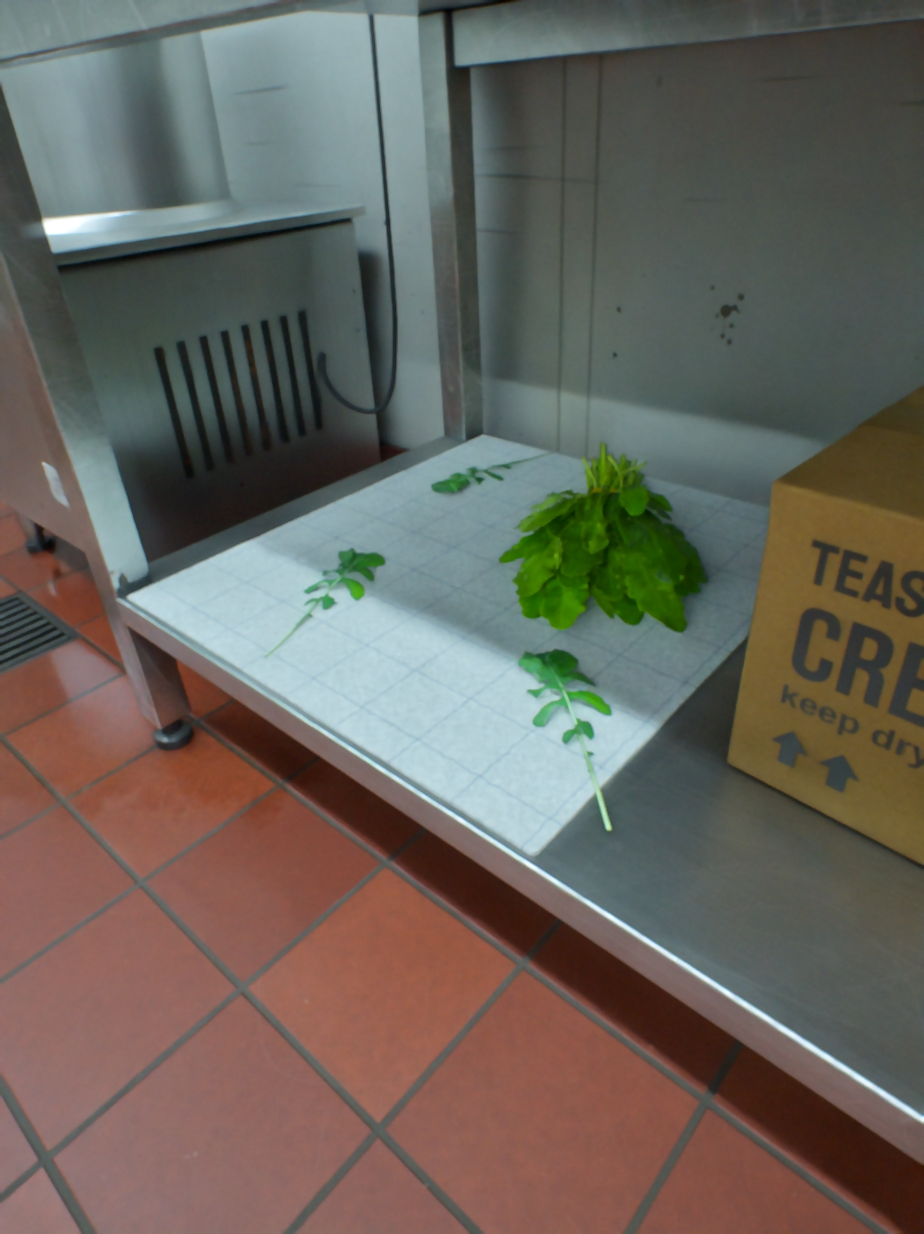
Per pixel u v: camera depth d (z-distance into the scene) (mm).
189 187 954
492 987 602
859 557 390
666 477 957
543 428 1052
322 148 1100
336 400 1119
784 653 446
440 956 627
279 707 592
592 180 857
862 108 669
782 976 388
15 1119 539
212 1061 566
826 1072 357
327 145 1092
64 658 1012
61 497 989
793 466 845
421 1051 564
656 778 506
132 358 881
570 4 720
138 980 623
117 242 821
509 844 467
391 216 1070
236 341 971
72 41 416
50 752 859
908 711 405
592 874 445
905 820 434
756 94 717
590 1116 522
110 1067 566
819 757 459
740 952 400
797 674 446
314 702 585
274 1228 478
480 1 759
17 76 840
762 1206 475
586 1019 578
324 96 1058
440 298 966
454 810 492
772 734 476
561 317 959
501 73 874
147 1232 480
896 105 653
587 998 591
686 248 821
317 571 755
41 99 851
